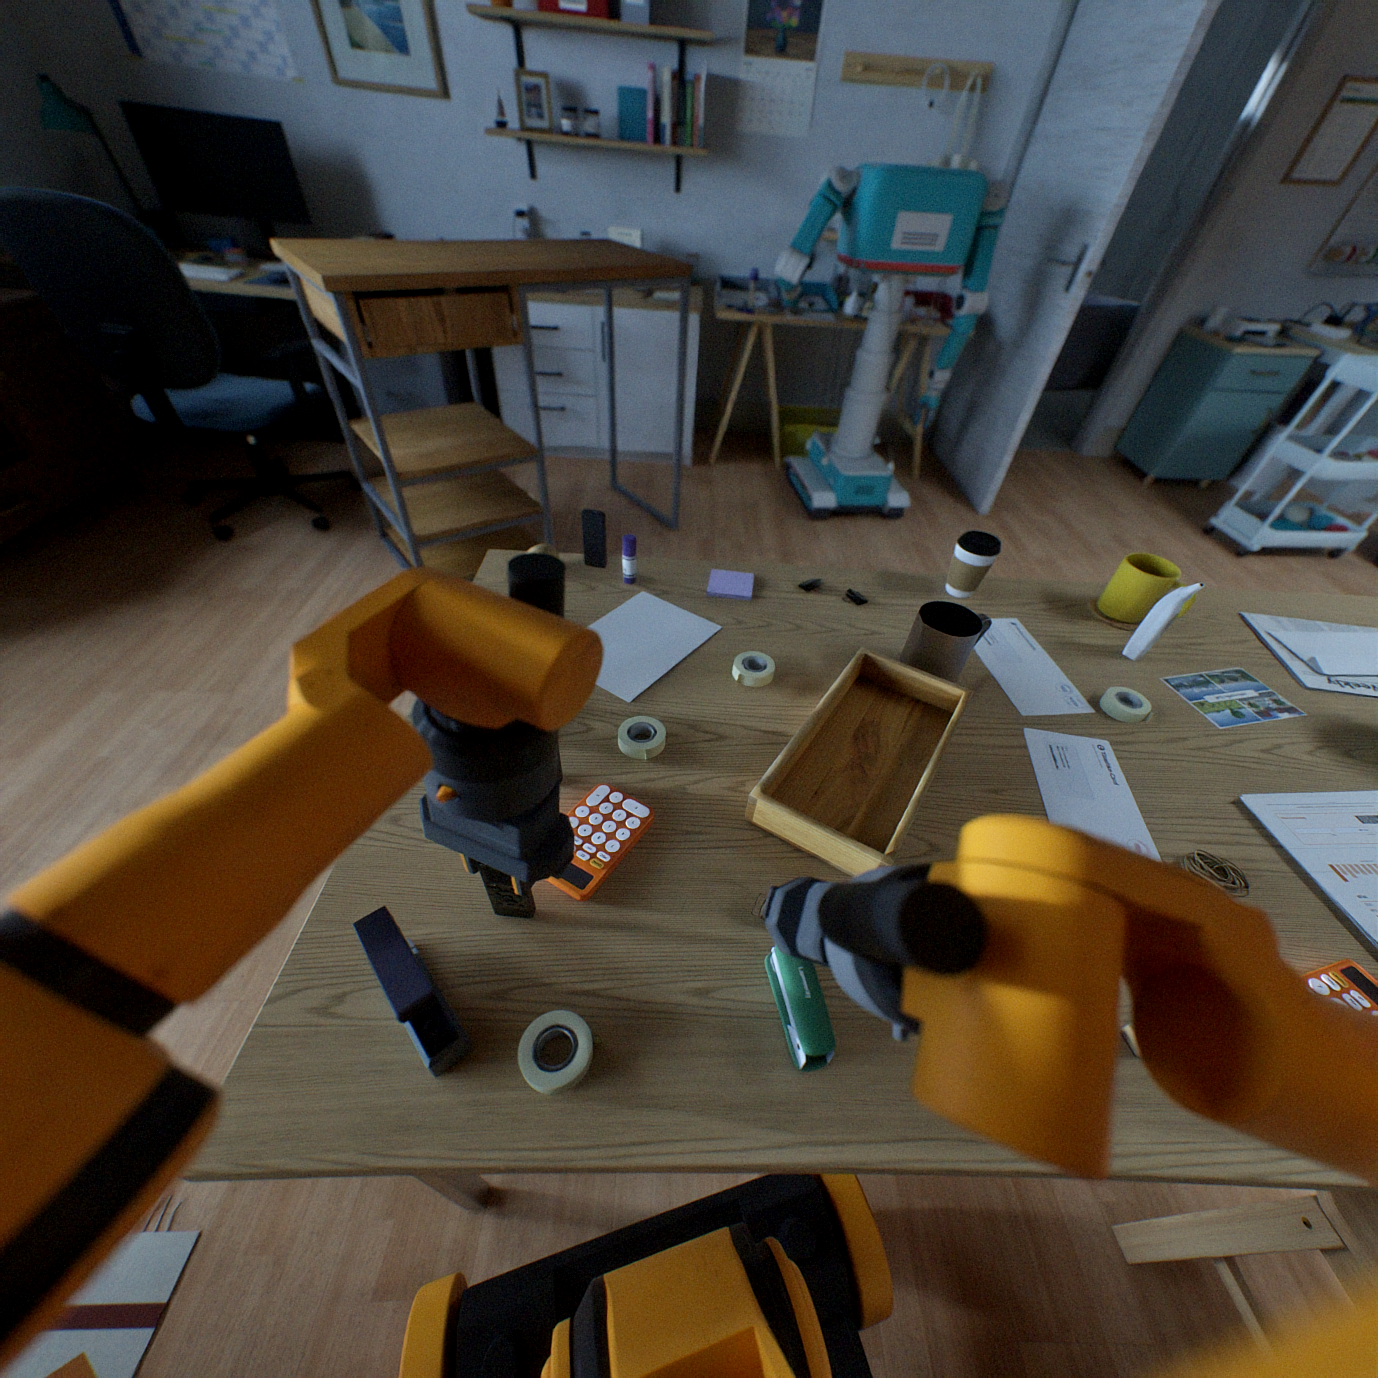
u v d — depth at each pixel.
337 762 0.268
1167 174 4.158
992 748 0.777
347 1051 0.487
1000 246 2.831
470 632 0.332
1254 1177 0.468
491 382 3.320
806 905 0.415
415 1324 0.761
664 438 2.983
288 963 0.533
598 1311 0.466
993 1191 1.025
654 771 0.715
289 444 2.991
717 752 0.743
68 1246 0.162
